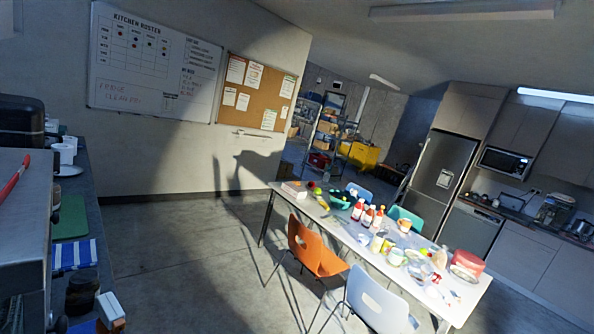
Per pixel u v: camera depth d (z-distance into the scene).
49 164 0.584
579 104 3.041
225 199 3.508
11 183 0.447
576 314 2.880
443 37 2.310
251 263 2.406
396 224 2.357
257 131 3.530
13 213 0.409
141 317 1.631
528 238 3.183
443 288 1.562
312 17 2.797
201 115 2.935
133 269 1.970
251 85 3.197
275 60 3.302
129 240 2.255
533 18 1.453
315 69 9.444
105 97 2.311
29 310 0.358
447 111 3.832
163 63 2.504
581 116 3.027
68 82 2.127
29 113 1.232
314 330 1.892
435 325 2.290
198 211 3.024
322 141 6.043
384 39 2.842
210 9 2.604
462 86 3.706
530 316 2.834
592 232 3.109
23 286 0.343
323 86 9.142
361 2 2.075
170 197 3.070
